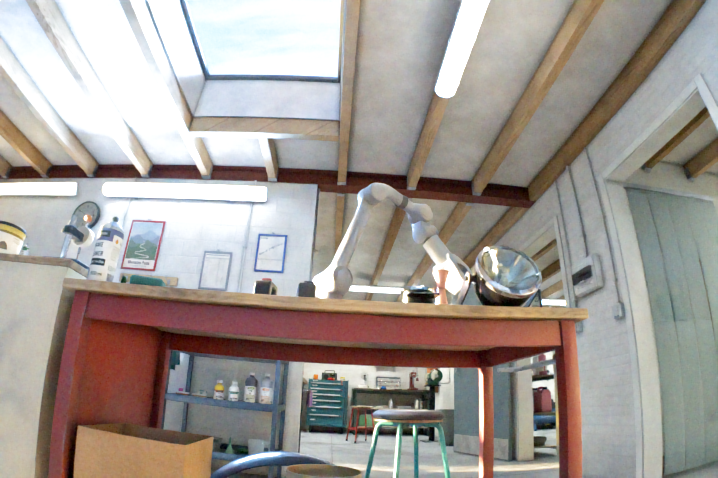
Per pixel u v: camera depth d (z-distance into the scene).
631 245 2.249
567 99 2.414
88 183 3.340
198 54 2.669
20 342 0.765
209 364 2.826
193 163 3.420
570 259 2.860
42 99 2.440
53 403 0.765
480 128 2.818
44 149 3.125
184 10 2.282
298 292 0.845
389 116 2.772
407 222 4.403
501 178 3.438
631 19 1.711
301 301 0.806
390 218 4.331
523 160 3.147
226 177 3.483
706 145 2.569
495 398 3.718
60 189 3.165
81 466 0.672
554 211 3.143
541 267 5.570
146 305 0.807
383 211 4.183
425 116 2.745
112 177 3.364
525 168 3.254
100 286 0.790
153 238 3.161
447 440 4.851
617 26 1.782
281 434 2.620
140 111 2.724
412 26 2.017
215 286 3.042
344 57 2.096
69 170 3.450
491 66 2.239
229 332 0.798
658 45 1.703
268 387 2.373
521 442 3.355
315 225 3.347
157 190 3.198
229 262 3.117
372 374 7.284
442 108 2.448
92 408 0.837
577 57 2.060
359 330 0.815
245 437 2.648
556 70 2.023
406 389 7.206
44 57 2.096
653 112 1.899
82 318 0.781
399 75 2.386
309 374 7.224
